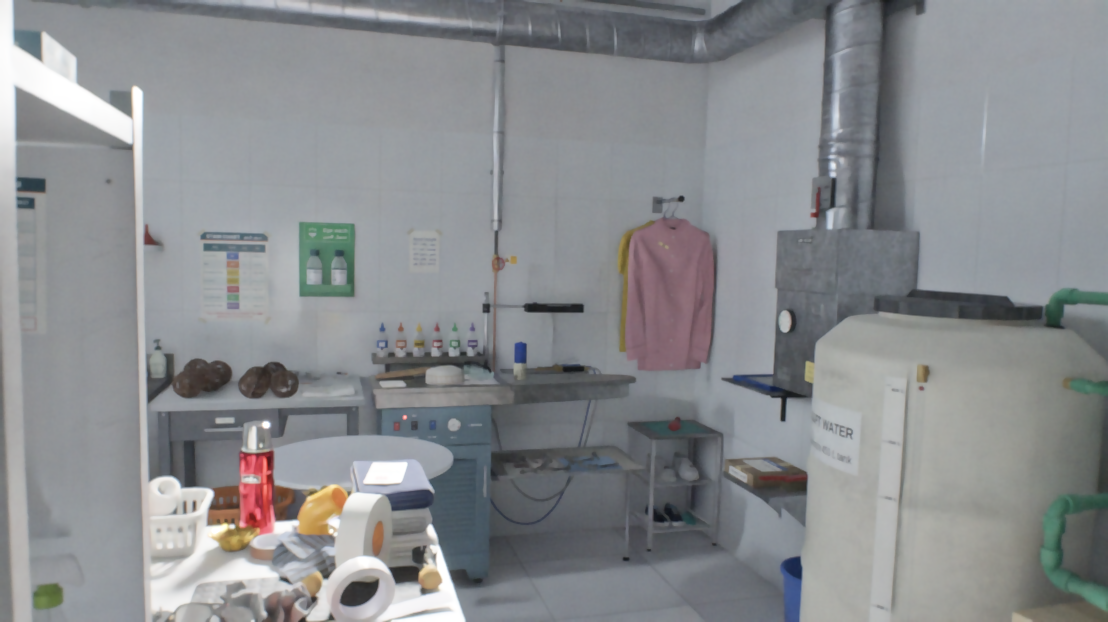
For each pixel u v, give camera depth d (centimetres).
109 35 345.1
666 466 409.3
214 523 331.9
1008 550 176.4
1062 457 176.0
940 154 261.0
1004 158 235.7
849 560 195.6
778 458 355.2
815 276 273.5
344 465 273.4
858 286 265.5
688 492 438.8
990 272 240.9
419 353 381.5
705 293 412.8
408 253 389.3
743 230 388.2
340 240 379.0
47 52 80.1
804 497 318.9
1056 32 218.9
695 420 439.7
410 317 392.4
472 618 321.4
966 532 177.8
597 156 411.7
